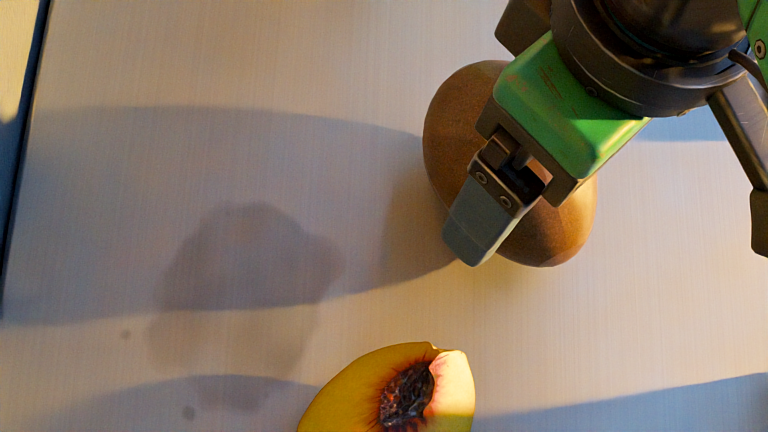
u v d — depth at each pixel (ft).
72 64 1.415
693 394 1.285
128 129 1.382
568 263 1.342
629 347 1.304
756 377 1.296
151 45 1.431
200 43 1.435
